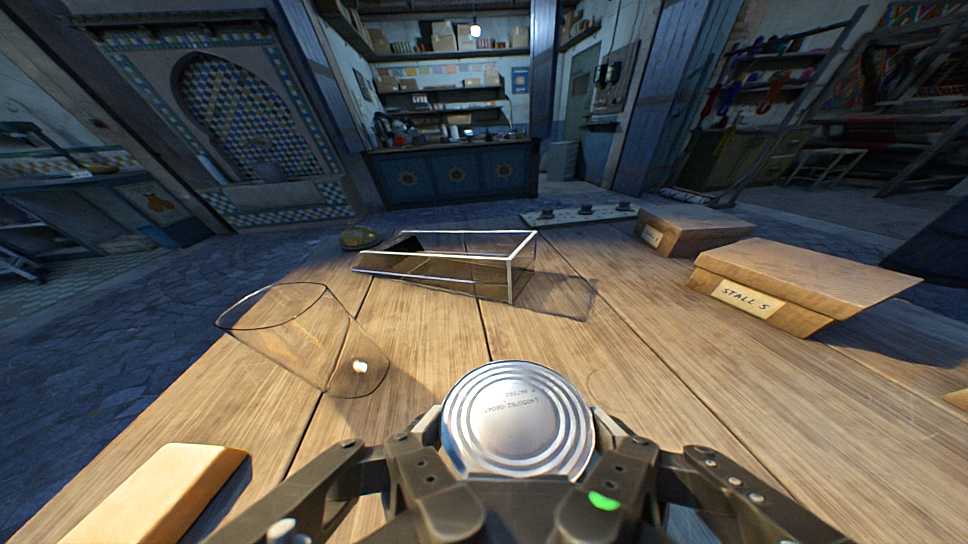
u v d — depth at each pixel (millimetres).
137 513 151
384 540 55
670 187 3161
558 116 4480
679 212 445
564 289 367
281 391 247
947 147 2187
